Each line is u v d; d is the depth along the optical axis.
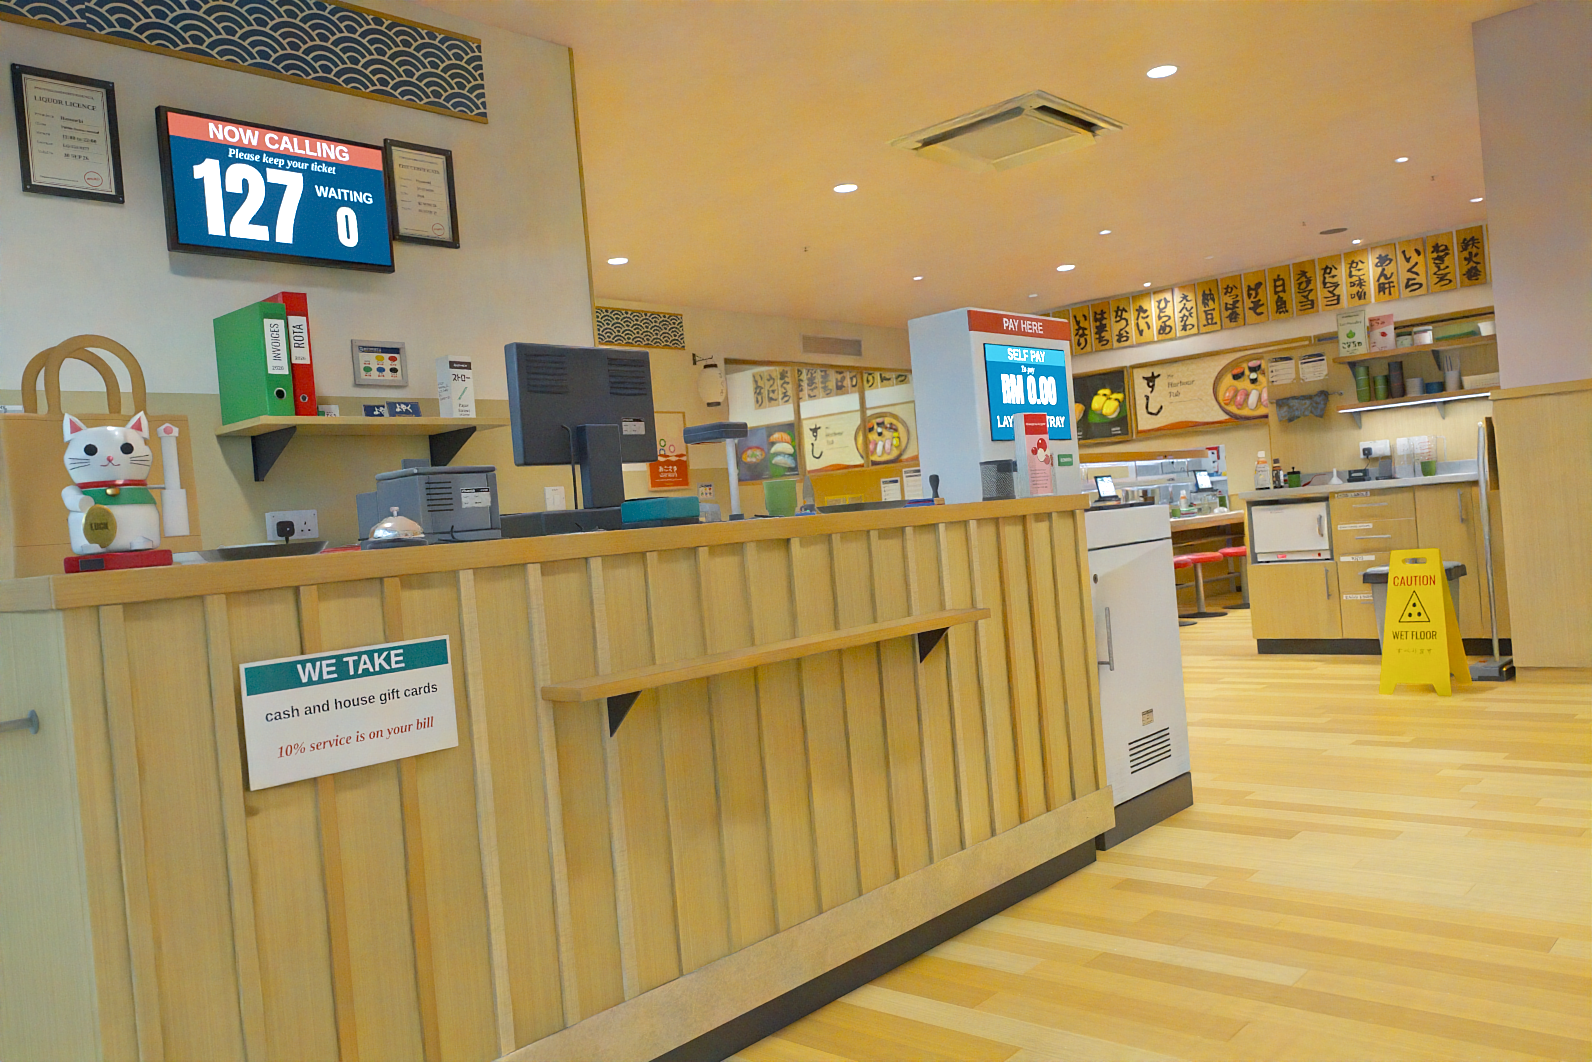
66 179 3.363
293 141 3.778
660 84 5.152
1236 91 5.891
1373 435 6.790
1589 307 5.027
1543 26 5.070
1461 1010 2.137
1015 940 2.669
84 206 3.396
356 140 4.013
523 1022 1.845
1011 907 2.891
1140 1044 2.113
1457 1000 2.179
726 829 2.162
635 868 2.020
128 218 3.480
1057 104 5.779
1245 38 5.202
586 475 2.268
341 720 1.645
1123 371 11.535
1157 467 12.123
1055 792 3.000
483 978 1.799
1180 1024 2.178
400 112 4.138
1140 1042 2.120
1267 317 10.610
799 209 7.398
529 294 4.486
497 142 4.421
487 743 1.813
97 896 1.428
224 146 3.620
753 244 8.209
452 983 1.761
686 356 10.219
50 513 1.803
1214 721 4.977
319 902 1.623
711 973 2.114
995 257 9.322
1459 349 6.480
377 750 1.680
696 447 10.244
